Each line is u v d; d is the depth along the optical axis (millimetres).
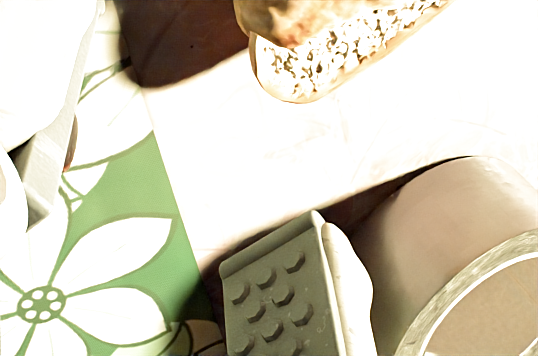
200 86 283
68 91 72
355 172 339
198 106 287
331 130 320
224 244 331
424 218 338
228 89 288
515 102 358
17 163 62
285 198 331
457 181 347
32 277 296
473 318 404
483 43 328
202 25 269
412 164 352
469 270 320
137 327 335
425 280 324
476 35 324
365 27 266
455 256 322
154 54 268
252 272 109
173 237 315
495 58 336
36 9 73
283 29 234
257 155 312
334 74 270
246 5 231
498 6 320
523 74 350
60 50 72
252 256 110
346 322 96
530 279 387
